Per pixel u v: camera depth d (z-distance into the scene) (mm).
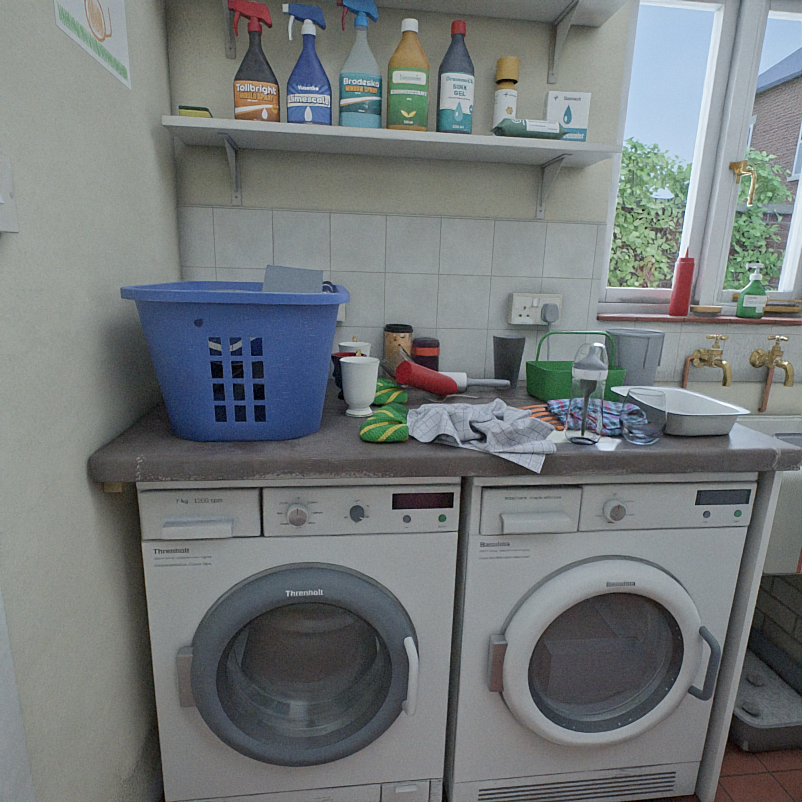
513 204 1496
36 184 732
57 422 788
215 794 1144
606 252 1694
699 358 1651
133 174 1085
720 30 1581
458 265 1512
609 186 1516
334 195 1434
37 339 735
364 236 1463
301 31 1334
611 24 1416
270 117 1262
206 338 896
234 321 891
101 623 937
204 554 1011
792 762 1410
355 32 1349
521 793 1229
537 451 957
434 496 1034
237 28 1228
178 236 1398
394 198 1454
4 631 637
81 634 863
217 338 903
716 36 1597
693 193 1699
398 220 1463
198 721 1096
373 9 1246
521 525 1018
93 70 904
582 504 1063
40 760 743
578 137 1386
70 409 827
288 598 1002
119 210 1014
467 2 1304
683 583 1141
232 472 908
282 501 1001
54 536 780
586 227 1530
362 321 1517
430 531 1053
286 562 1035
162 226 1268
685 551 1123
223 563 1020
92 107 901
